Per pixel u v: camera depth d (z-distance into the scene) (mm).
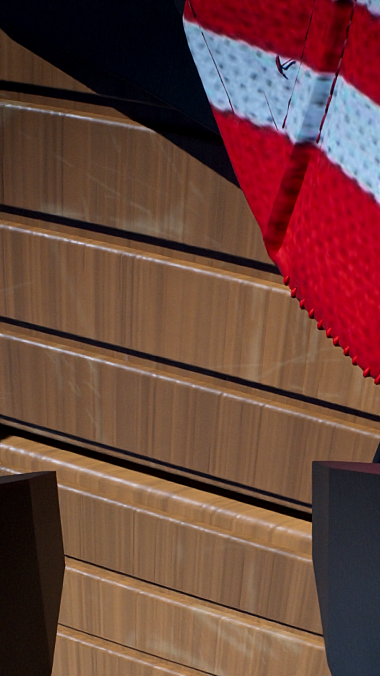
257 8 137
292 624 261
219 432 231
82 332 225
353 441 221
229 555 253
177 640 278
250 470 234
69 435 248
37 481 95
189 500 250
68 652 297
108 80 187
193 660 281
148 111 191
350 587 88
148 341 221
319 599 104
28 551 91
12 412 246
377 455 180
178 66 162
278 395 222
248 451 231
